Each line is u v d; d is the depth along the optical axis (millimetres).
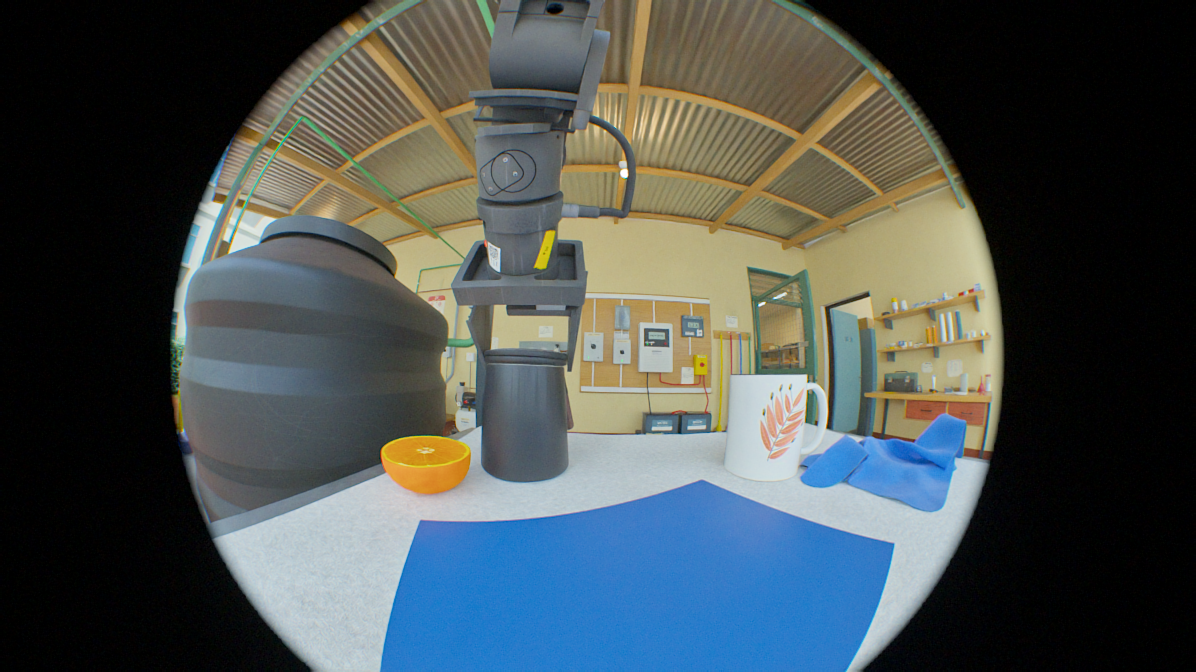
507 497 158
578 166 1768
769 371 2270
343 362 213
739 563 73
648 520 124
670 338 2481
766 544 80
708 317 2605
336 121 494
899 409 1044
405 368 328
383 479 139
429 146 1235
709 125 1082
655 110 1061
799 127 746
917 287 758
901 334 1060
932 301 567
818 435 176
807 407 1583
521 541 101
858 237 1473
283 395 126
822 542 62
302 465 134
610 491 178
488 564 79
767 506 115
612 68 734
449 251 2829
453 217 2588
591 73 69
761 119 816
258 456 80
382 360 277
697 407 2568
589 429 2607
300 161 520
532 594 65
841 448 137
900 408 1031
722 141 1212
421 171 1530
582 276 173
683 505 138
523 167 106
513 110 112
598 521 125
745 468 177
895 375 1038
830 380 2290
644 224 2729
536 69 65
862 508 73
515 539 102
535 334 2698
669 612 54
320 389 174
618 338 2631
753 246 2652
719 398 2561
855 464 108
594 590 70
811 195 1435
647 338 2488
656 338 2483
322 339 183
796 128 767
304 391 153
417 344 355
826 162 913
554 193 133
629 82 785
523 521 120
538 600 62
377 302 251
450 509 127
